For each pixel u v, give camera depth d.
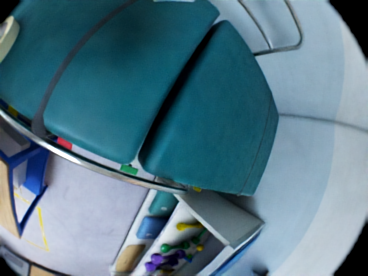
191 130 0.238
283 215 0.449
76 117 0.135
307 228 0.258
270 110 0.464
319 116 0.400
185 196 0.577
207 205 0.564
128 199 0.833
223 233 0.316
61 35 0.080
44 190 0.429
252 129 0.374
